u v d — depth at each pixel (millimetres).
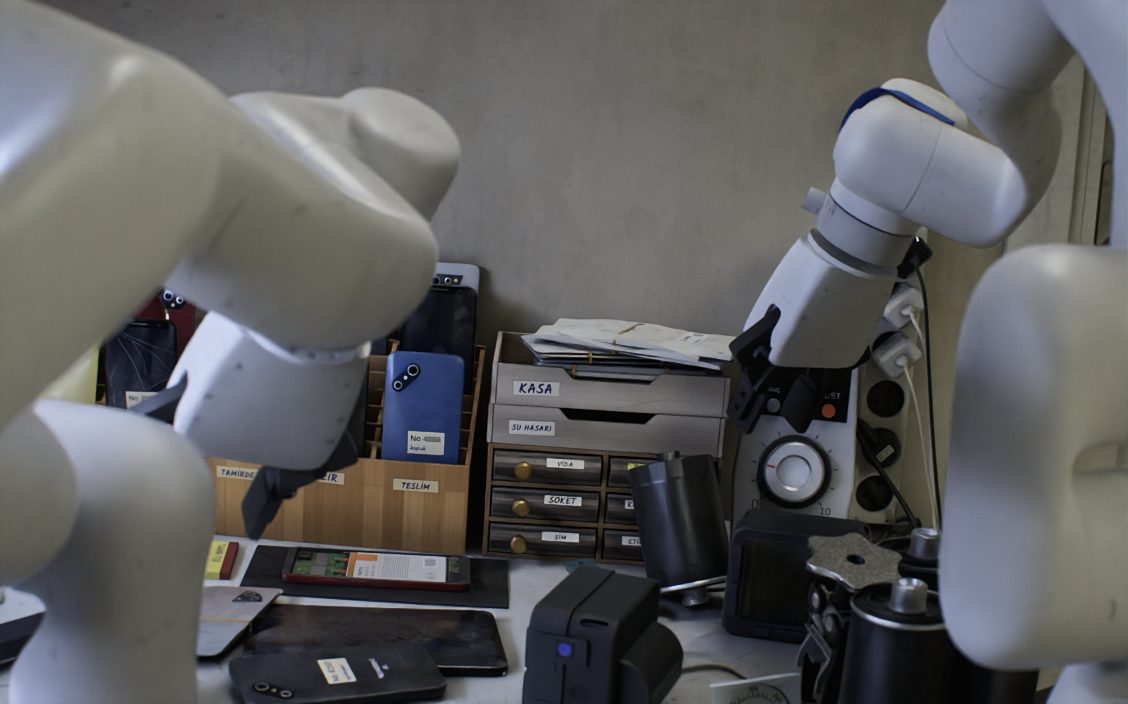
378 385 1528
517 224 1558
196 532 685
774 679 1044
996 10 860
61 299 430
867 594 1048
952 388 1592
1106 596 662
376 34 1522
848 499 1457
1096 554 662
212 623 1193
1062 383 643
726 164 1548
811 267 1174
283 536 1443
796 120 1540
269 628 1199
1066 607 657
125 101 444
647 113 1538
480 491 1610
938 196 1051
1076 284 653
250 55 1525
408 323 1503
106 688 669
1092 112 1535
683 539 1316
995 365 671
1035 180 988
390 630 1219
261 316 644
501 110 1537
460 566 1383
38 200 414
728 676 1199
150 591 666
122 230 446
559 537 1432
